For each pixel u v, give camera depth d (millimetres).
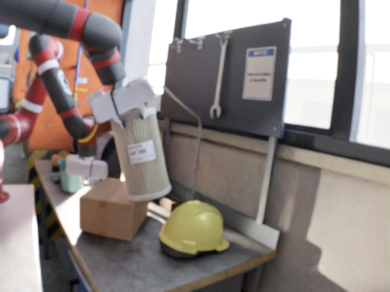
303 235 1022
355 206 859
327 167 915
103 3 2327
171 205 1356
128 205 1001
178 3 1694
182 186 1569
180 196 1585
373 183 810
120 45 2479
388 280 739
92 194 1046
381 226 780
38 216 2309
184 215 962
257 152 1217
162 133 1852
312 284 974
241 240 1129
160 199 1434
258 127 1106
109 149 1323
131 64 2627
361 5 814
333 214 925
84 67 2355
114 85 2539
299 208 1042
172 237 947
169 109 1628
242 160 1288
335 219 918
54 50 1085
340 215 903
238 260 962
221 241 1006
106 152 1318
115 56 752
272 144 1073
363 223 832
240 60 1177
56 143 2324
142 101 826
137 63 2662
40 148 2241
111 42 630
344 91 882
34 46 981
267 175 1092
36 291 588
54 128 2291
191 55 1458
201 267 895
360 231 838
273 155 1073
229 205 1355
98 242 970
